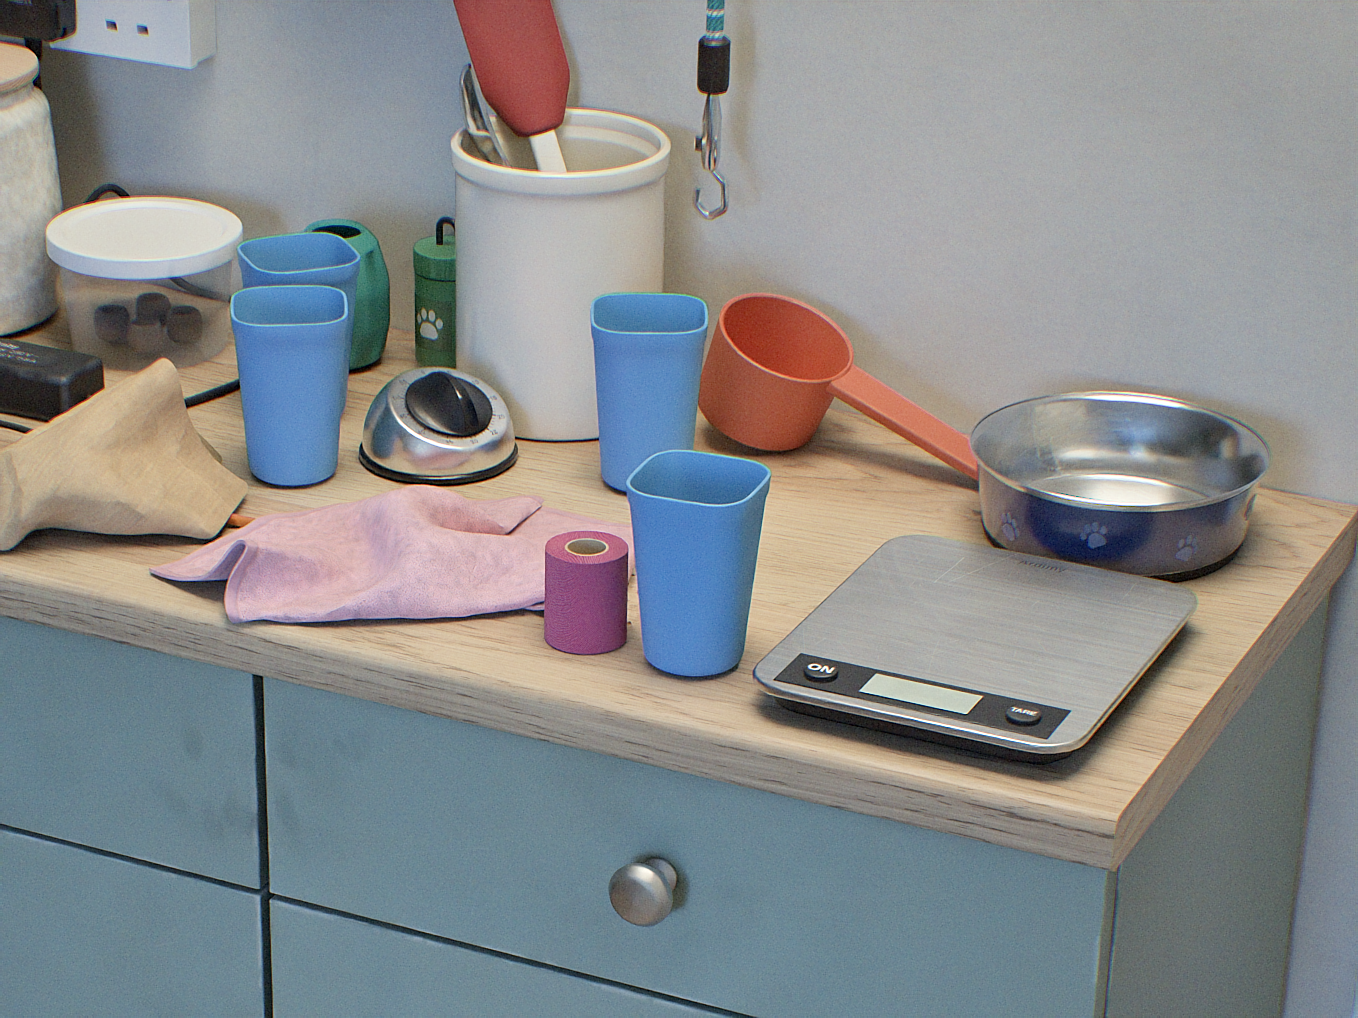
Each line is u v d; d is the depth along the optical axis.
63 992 2.091
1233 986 2.041
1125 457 2.046
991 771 1.746
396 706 1.869
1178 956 1.907
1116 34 1.981
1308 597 1.964
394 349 2.240
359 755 1.921
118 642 1.935
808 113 2.084
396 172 2.225
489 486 2.051
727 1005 1.880
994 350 2.094
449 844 1.918
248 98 2.250
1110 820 1.707
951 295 2.091
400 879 1.944
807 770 1.770
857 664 1.803
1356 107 1.938
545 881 1.900
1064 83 2.006
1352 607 2.060
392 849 1.937
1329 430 2.022
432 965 1.959
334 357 2.009
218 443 2.105
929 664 1.803
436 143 2.203
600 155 2.138
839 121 2.077
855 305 2.122
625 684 1.828
